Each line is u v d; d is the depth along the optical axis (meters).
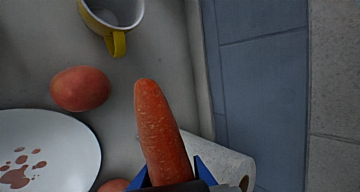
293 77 0.265
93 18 0.178
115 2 0.251
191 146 0.301
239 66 0.343
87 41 0.251
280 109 0.295
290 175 0.308
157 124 0.082
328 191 0.260
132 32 0.310
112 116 0.287
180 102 0.416
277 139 0.313
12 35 0.187
